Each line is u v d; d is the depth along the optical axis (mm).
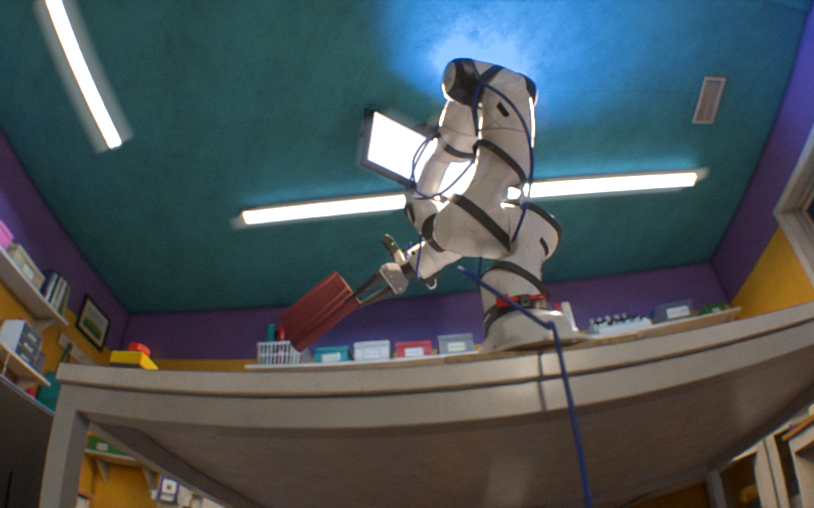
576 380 575
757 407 944
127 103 1945
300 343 1278
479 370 587
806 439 1363
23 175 2131
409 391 584
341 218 2613
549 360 588
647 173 2430
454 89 964
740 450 1274
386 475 929
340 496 1113
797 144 1936
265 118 2100
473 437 748
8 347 1673
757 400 885
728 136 2223
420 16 1772
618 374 573
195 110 2027
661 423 842
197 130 2112
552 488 1234
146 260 2807
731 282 2810
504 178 885
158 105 1980
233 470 919
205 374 598
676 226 2787
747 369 558
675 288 2994
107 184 2306
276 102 2040
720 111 2097
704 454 1305
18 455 917
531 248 852
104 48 1706
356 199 2476
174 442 779
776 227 2241
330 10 1730
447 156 1139
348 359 2704
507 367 587
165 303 3173
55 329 2340
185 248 2737
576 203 2599
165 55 1792
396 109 2109
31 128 1946
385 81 1997
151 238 2655
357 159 2314
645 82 1995
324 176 2384
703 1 1635
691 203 2629
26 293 1976
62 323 2195
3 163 1940
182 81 1903
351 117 2130
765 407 973
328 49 1864
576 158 2353
